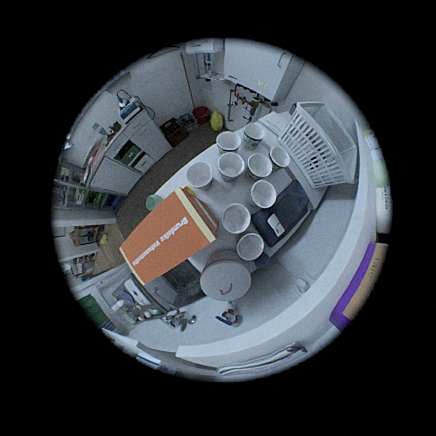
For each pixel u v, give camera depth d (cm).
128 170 103.8
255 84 35.7
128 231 137.6
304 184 39.8
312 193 39.6
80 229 66.6
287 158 31.4
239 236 33.8
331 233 24.2
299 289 18.7
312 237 32.6
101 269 132.3
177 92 77.3
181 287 70.9
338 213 25.9
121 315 38.1
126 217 138.5
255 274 42.8
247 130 34.1
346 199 24.3
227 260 27.8
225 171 39.0
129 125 55.8
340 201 27.9
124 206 139.1
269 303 23.0
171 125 129.1
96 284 35.8
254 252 32.0
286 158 31.9
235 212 38.6
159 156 133.5
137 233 14.1
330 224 27.3
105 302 31.2
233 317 22.6
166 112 100.7
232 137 33.0
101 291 38.0
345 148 25.9
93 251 109.7
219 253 34.4
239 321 21.6
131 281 44.7
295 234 44.6
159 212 14.2
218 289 25.1
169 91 68.5
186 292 65.9
